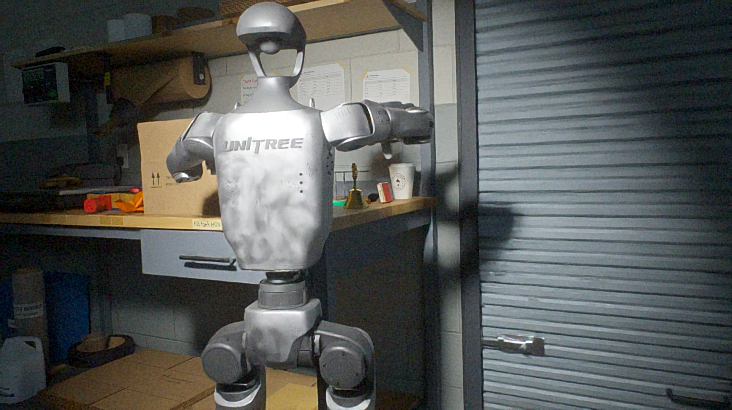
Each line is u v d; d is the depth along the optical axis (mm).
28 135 2972
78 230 1639
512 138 1713
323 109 2085
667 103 1510
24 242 3068
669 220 1535
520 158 1710
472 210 1760
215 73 2324
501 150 1732
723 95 1451
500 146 1742
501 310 1773
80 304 2707
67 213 1670
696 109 1485
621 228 1591
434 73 1871
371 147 2006
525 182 1708
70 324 2662
